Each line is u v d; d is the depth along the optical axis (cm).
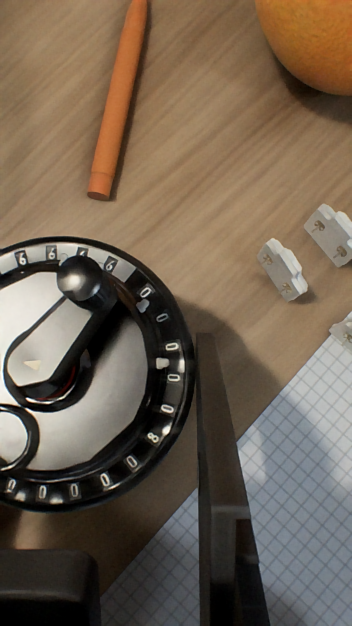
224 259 20.8
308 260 20.8
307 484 19.6
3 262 12.5
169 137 21.5
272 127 21.6
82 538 19.4
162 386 11.9
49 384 10.2
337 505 19.4
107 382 11.6
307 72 18.5
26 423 11.2
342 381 20.1
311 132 21.6
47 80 21.9
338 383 20.1
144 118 21.7
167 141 21.5
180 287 20.7
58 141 21.5
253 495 19.5
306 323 20.4
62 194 21.2
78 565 6.1
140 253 20.9
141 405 11.5
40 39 22.2
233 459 7.3
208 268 20.8
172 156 21.4
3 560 6.1
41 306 11.8
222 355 20.3
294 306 20.5
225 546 6.4
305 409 19.9
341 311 20.5
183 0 22.4
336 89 19.0
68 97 21.8
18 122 21.7
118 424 11.4
